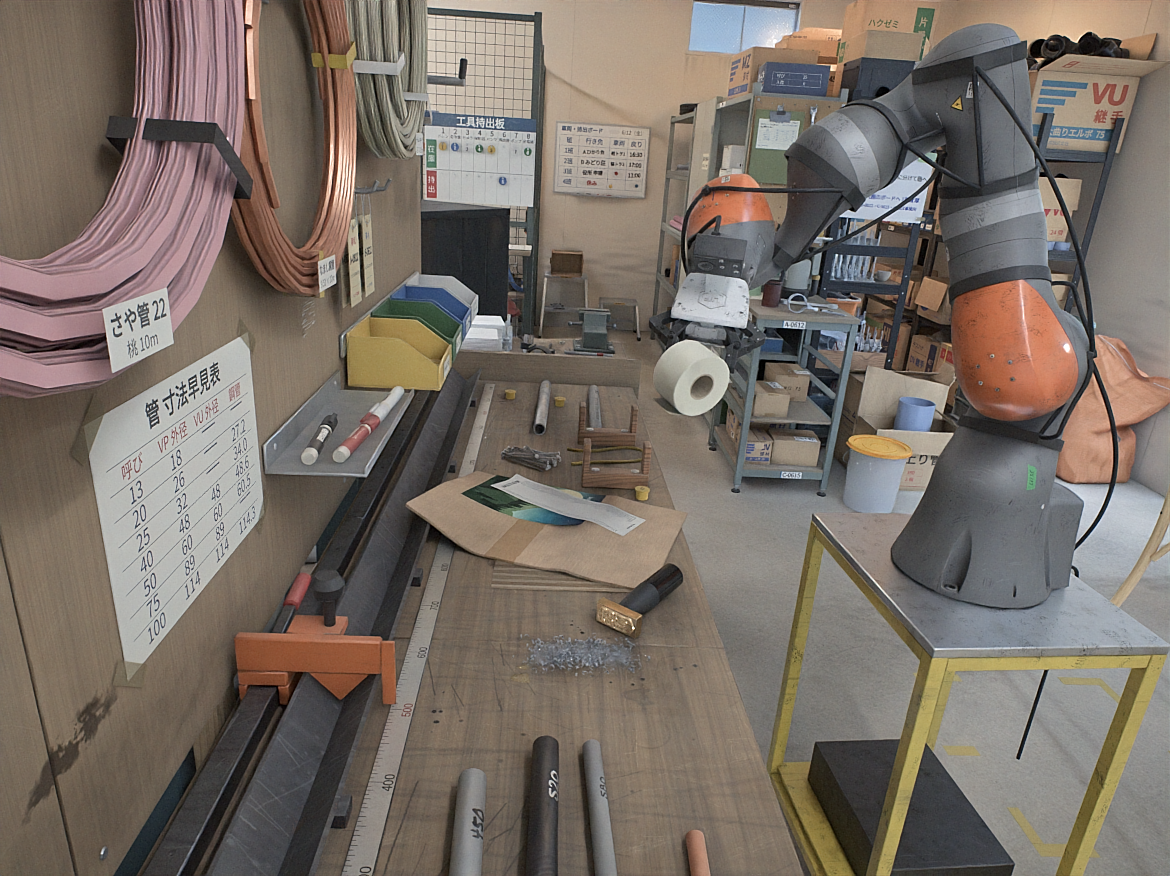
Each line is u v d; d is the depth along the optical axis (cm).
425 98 134.3
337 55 93.4
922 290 523.4
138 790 61.9
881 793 145.7
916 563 123.6
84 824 54.5
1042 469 115.8
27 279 36.8
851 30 404.1
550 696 84.4
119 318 40.9
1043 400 106.5
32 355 37.4
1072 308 460.7
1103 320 434.8
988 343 107.3
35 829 49.0
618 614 95.9
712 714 83.2
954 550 119.5
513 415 174.8
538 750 73.3
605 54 613.4
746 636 248.5
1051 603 119.6
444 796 70.4
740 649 241.6
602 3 600.9
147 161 51.2
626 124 632.0
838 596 275.7
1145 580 301.3
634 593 99.4
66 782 52.1
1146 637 112.0
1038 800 189.5
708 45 621.0
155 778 64.7
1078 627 113.5
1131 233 416.8
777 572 289.5
